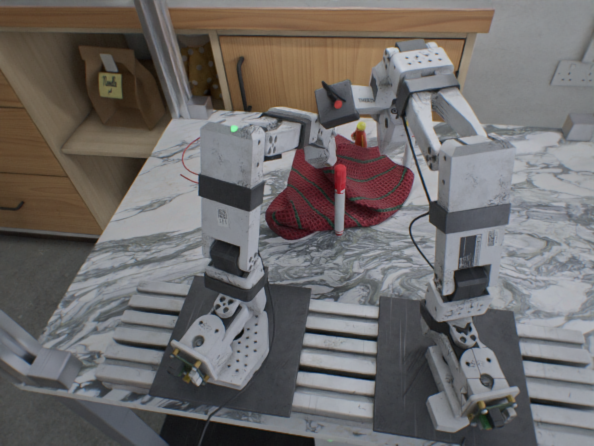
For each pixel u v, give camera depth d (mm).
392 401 445
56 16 870
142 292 566
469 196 339
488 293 400
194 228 682
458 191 335
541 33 1293
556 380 461
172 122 880
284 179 747
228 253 411
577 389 449
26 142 1185
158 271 629
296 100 957
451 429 416
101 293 609
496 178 335
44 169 1261
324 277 607
